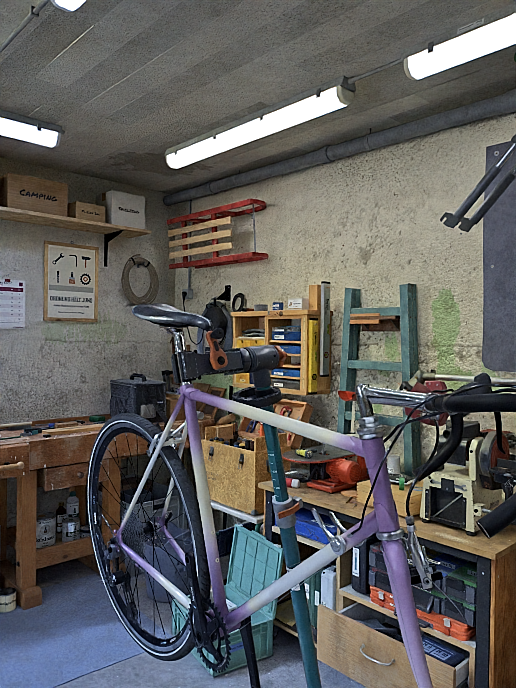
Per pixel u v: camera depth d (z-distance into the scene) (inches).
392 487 88.22
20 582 113.38
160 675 90.83
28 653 96.27
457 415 43.75
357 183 115.39
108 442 67.40
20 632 102.98
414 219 105.56
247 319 134.23
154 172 141.05
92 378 146.95
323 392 118.67
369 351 113.09
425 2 68.08
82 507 140.20
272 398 57.33
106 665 93.10
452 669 70.14
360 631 80.44
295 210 128.34
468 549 73.14
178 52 80.91
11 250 132.47
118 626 105.56
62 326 141.27
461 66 84.01
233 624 49.27
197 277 155.78
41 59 83.61
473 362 97.08
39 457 112.89
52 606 112.93
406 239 106.84
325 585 91.57
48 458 114.15
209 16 71.72
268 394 59.27
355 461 107.37
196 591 49.23
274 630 101.45
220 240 148.42
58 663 93.48
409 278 106.32
